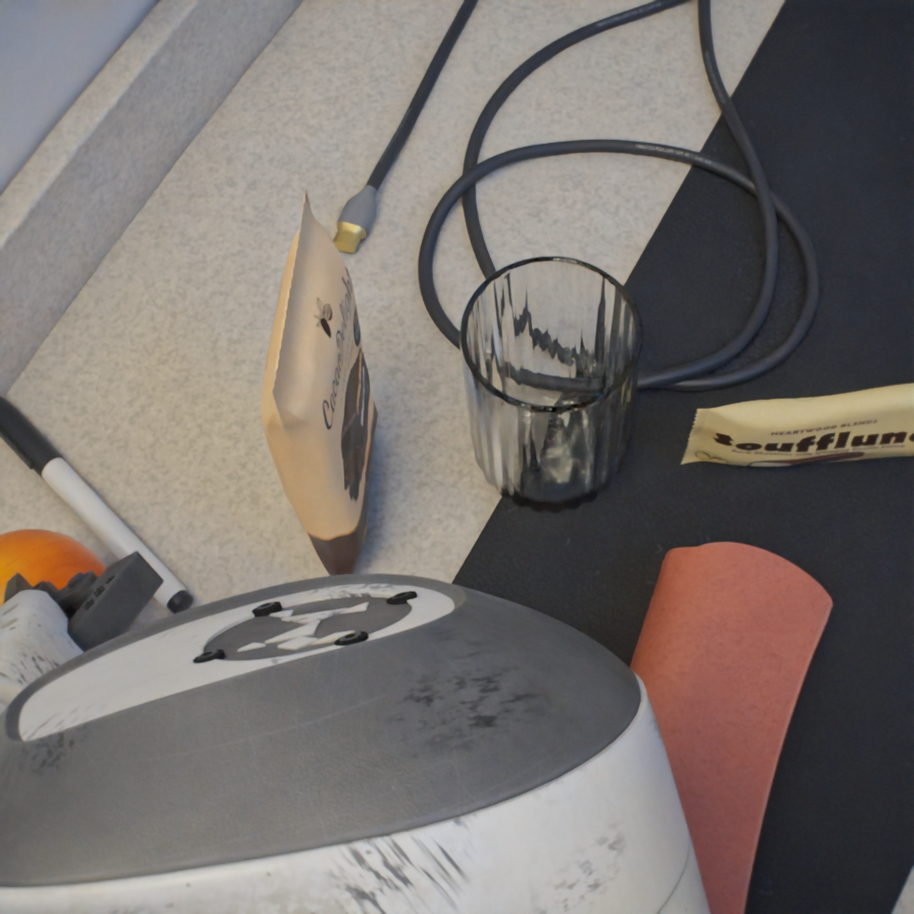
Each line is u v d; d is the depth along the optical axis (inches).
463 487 24.56
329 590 9.72
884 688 22.51
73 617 16.26
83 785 7.63
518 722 7.90
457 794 7.55
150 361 25.95
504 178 27.26
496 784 7.63
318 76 28.61
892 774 21.89
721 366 25.16
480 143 27.40
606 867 7.86
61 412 25.61
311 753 7.63
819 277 25.61
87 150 24.80
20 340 25.48
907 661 22.67
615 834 7.94
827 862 21.37
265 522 24.48
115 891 7.33
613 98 27.98
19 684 13.25
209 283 26.60
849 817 21.65
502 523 24.11
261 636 8.93
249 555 24.24
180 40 25.93
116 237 27.02
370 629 8.64
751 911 21.12
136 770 7.64
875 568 23.39
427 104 28.13
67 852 7.44
